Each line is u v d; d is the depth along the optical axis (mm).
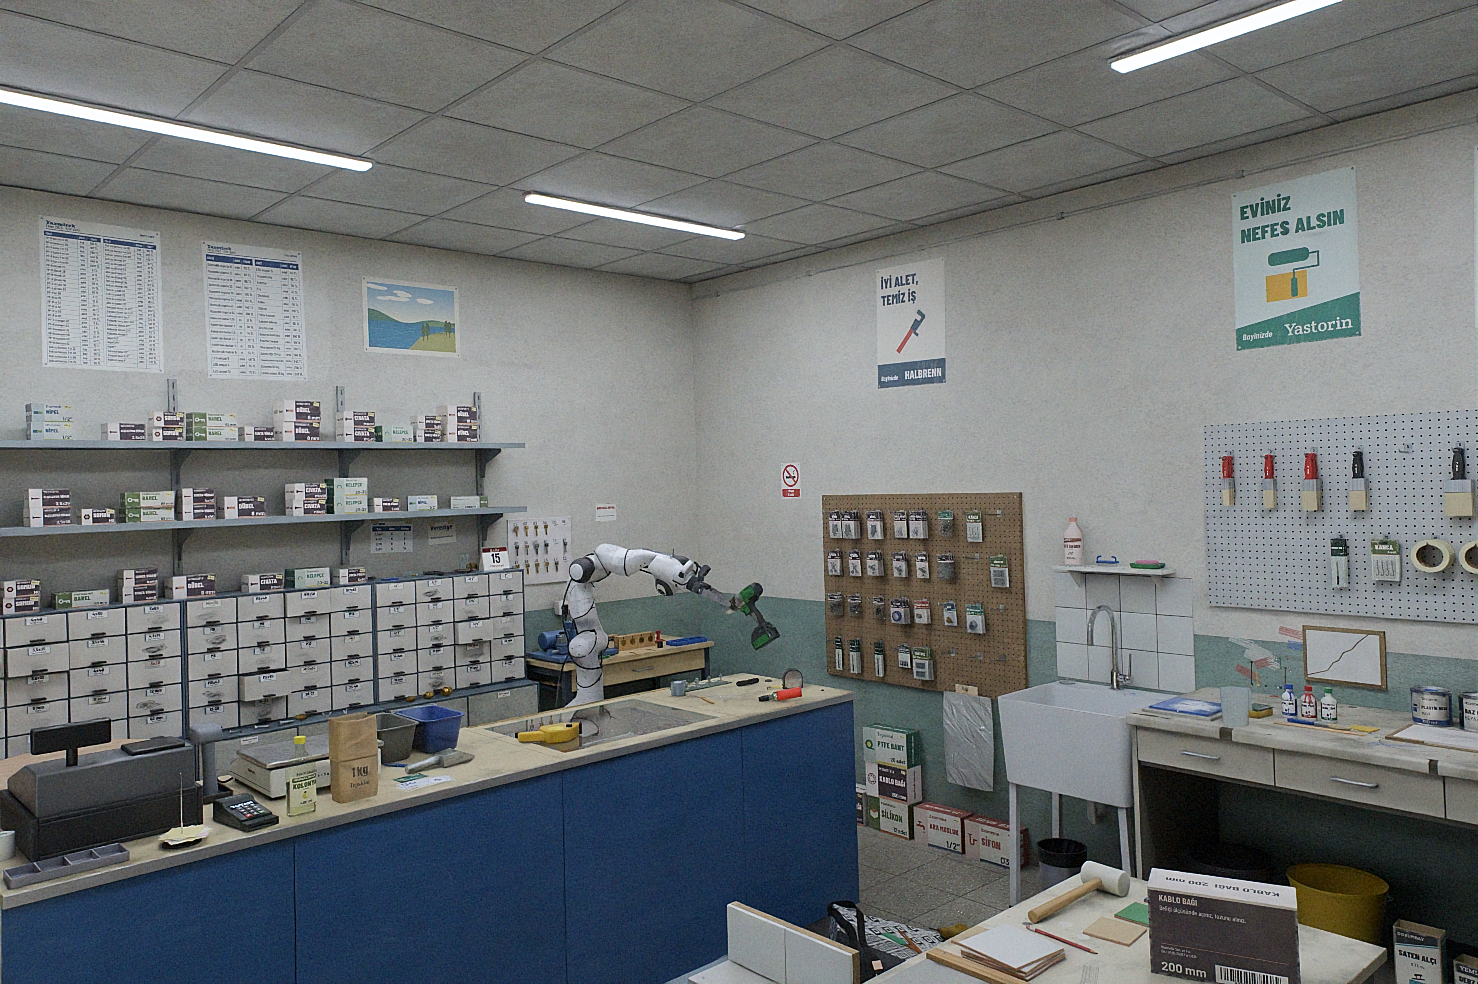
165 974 2547
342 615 4781
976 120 3675
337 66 3070
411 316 5259
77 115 3345
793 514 5880
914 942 3835
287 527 4844
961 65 3180
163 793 2702
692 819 3631
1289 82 3434
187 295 4588
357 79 3167
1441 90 3576
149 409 4482
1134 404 4423
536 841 3220
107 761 2642
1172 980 2137
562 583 5819
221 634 4444
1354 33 3073
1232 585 4135
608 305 6060
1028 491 4795
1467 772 3060
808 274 5726
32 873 2453
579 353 5921
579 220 4879
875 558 5349
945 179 4385
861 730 5552
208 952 2609
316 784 3016
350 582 4873
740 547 6204
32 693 4011
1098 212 4524
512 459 5624
